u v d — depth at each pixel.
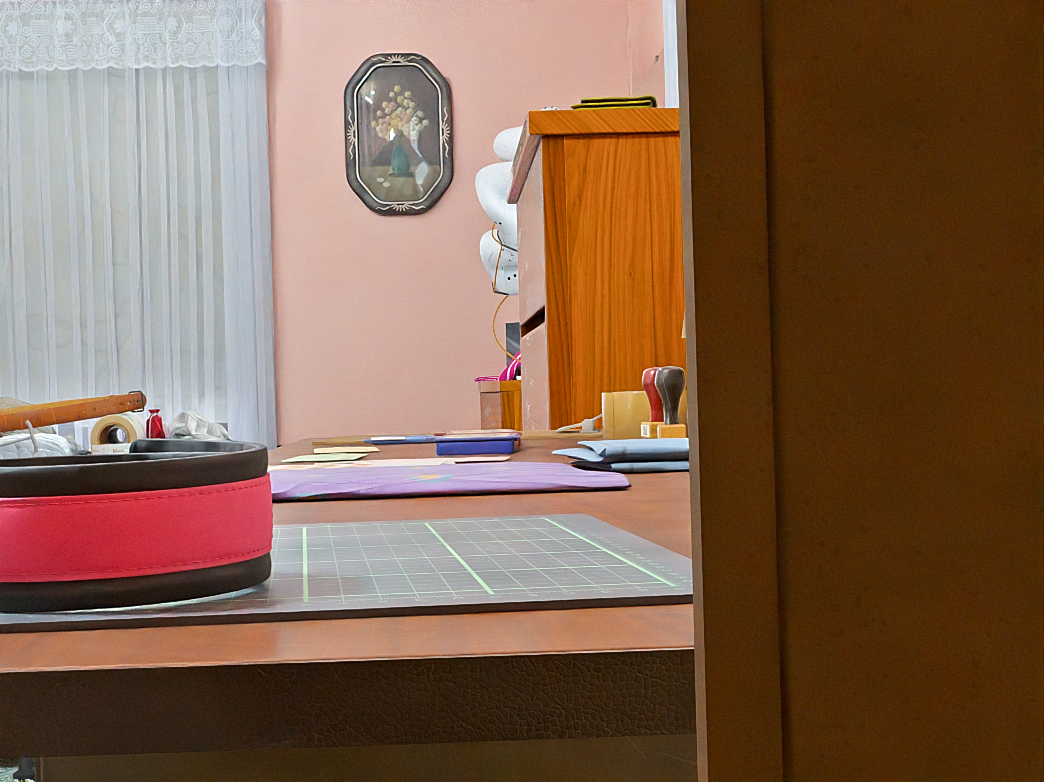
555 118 2.313
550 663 0.390
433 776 0.449
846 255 0.142
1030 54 0.142
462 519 0.752
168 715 0.386
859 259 0.142
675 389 1.592
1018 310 0.142
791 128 0.141
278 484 0.950
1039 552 0.142
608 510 0.815
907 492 0.142
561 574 0.524
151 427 4.410
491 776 0.450
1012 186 0.142
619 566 0.542
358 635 0.424
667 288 2.331
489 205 4.361
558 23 5.649
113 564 0.464
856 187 0.142
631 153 2.329
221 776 0.447
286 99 5.614
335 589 0.501
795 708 0.141
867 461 0.142
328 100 5.619
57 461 0.546
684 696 0.391
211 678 0.387
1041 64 0.142
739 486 0.141
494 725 0.389
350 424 5.624
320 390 5.620
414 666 0.389
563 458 1.394
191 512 0.475
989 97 0.142
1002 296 0.142
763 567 0.141
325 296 5.620
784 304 0.141
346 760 0.448
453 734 0.389
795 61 0.141
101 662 0.392
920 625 0.142
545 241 2.325
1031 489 0.142
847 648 0.142
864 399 0.142
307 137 5.617
